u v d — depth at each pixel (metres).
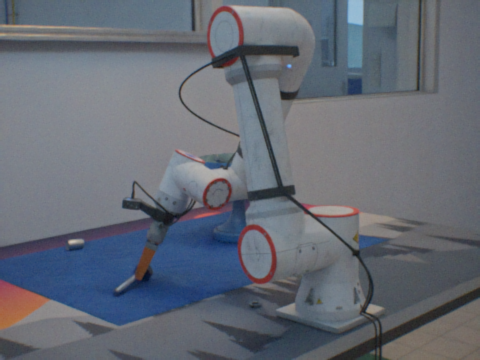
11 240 2.221
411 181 4.051
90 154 2.393
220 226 2.259
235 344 1.409
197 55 2.682
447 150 4.310
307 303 1.519
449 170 4.351
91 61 2.361
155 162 2.591
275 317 1.556
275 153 1.419
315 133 3.394
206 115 2.743
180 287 1.771
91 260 2.029
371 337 1.517
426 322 1.695
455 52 4.266
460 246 2.128
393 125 3.864
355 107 3.602
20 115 2.202
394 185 3.928
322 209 1.542
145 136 2.548
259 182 1.420
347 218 1.482
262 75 1.415
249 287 1.767
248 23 1.396
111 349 1.393
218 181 1.663
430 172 4.192
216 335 1.457
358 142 3.649
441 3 4.098
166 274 1.883
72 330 1.496
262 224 1.408
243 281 1.813
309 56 1.532
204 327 1.503
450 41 4.212
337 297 1.493
